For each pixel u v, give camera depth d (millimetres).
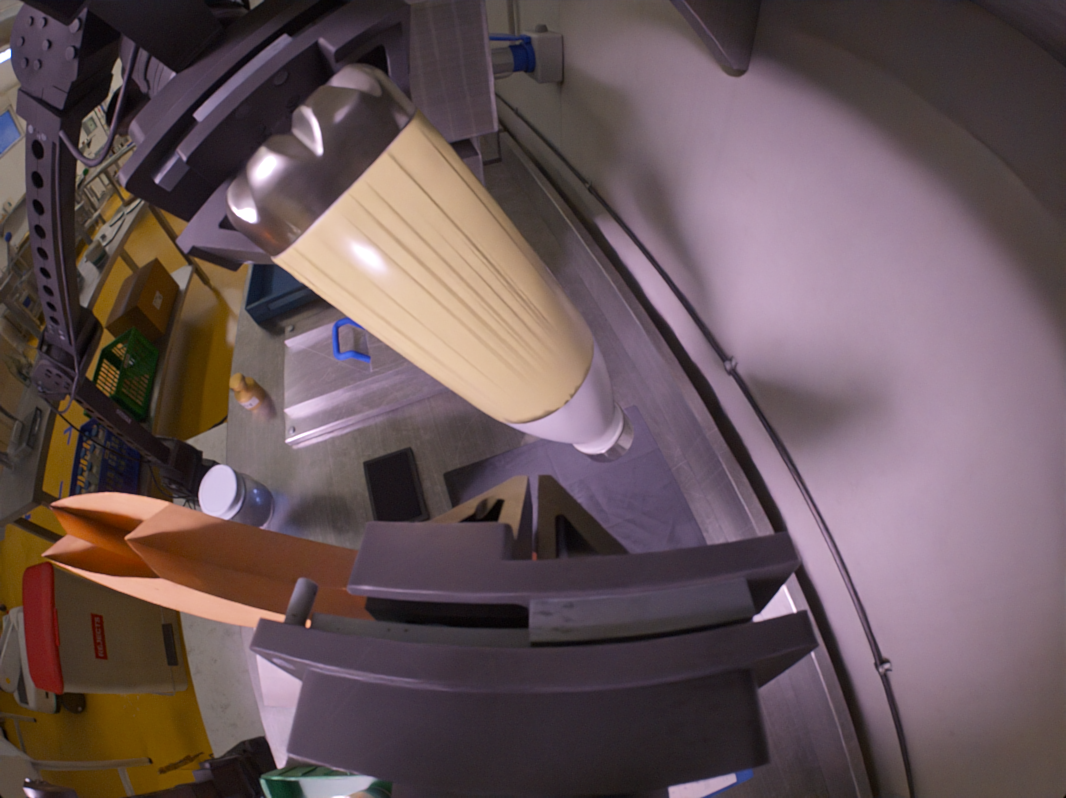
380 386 569
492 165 894
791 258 308
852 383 281
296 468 524
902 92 134
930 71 104
